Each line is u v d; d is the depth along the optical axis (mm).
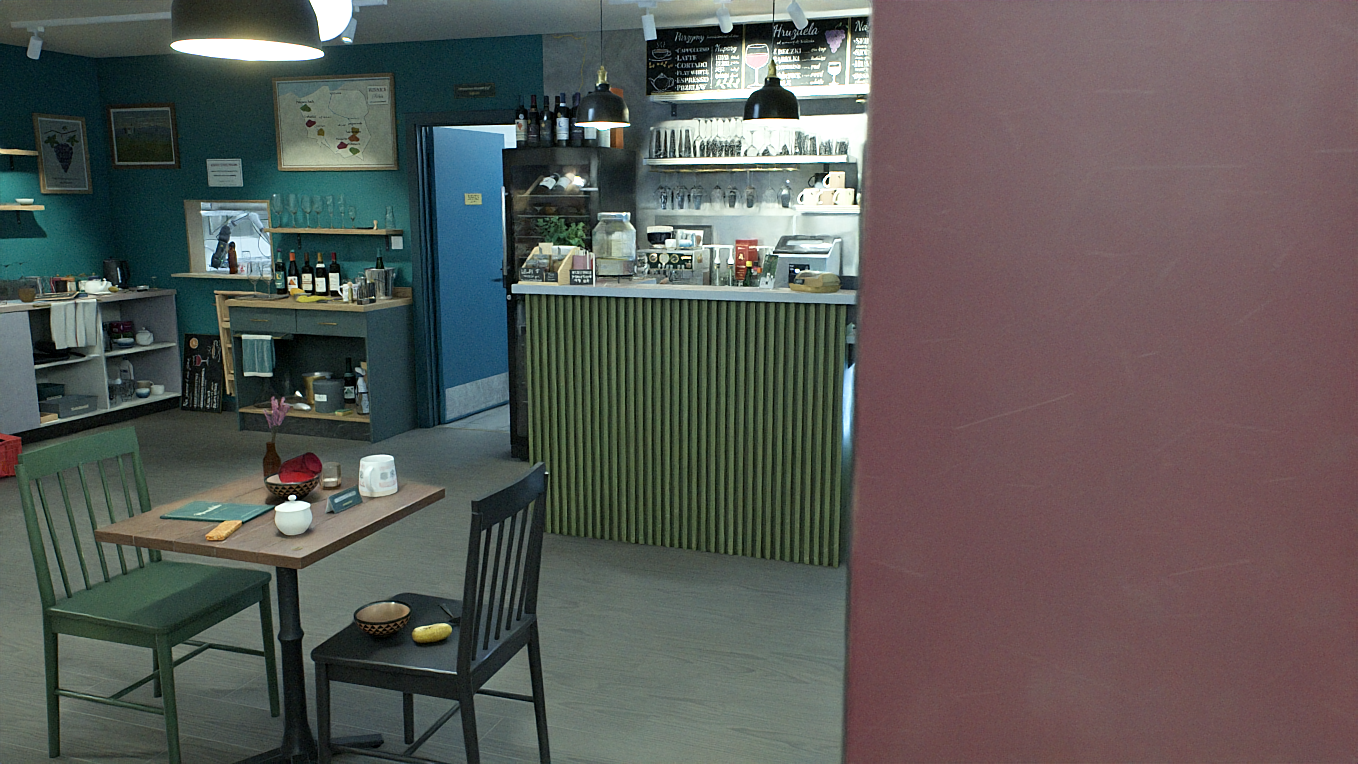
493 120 6533
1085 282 330
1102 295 329
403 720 2984
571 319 4622
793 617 3883
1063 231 329
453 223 7127
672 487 4616
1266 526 324
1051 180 328
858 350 360
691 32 5833
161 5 5472
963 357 346
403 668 2471
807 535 4414
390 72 6739
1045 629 352
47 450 2870
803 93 5650
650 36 5163
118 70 7485
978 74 330
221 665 3500
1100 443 336
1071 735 356
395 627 2592
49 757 2936
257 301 6737
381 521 2664
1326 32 298
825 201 5719
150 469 6031
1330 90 299
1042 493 345
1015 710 361
